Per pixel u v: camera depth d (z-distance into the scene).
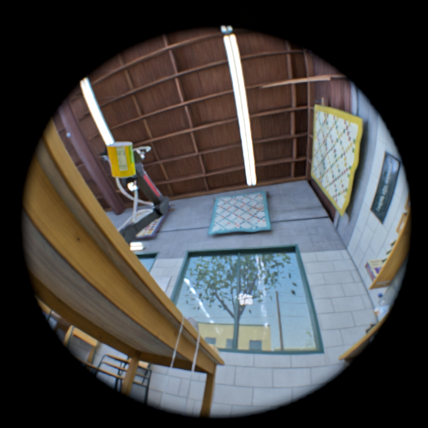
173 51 3.117
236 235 3.421
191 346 0.902
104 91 3.727
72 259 0.356
